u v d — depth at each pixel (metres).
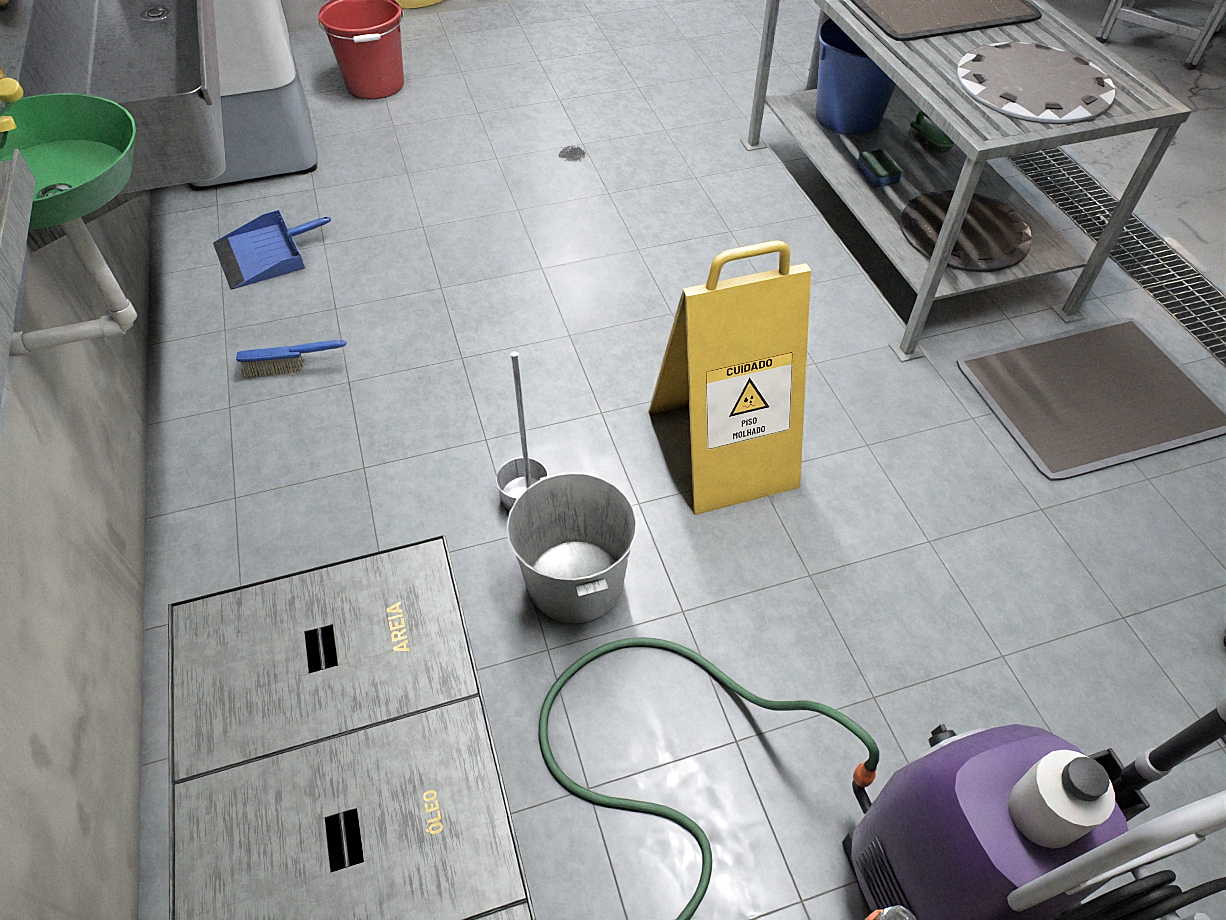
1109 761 1.304
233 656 1.819
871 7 2.282
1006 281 2.315
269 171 2.825
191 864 1.568
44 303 1.753
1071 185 2.884
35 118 1.383
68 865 1.326
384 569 1.952
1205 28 3.253
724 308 1.763
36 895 1.223
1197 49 3.315
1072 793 1.040
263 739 1.711
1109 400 2.272
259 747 1.701
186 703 1.754
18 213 0.980
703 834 1.588
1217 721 1.042
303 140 2.794
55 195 1.214
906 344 2.356
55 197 1.218
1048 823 1.069
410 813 1.627
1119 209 2.220
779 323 1.823
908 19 2.242
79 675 1.512
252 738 1.712
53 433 1.646
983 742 1.228
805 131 2.752
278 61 2.581
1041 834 1.097
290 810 1.628
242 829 1.606
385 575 1.943
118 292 1.499
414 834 1.604
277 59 2.575
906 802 1.251
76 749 1.438
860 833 1.456
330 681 1.787
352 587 1.923
